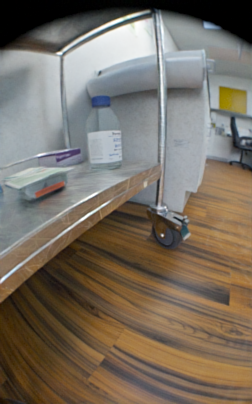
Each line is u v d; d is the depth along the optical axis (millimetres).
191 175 608
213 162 2683
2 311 287
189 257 474
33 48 163
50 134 495
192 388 155
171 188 699
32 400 113
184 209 771
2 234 113
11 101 280
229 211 750
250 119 2299
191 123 476
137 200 850
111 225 660
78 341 259
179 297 352
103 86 443
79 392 157
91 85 454
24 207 165
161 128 323
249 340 207
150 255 494
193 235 575
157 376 191
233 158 3226
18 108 319
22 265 110
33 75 280
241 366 161
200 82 295
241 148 2293
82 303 347
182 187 664
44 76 319
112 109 600
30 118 383
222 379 152
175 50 1180
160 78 236
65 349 238
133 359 228
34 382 153
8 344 212
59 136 538
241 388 116
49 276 419
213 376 165
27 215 144
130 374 199
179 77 310
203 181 1271
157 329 284
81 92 513
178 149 573
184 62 253
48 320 295
